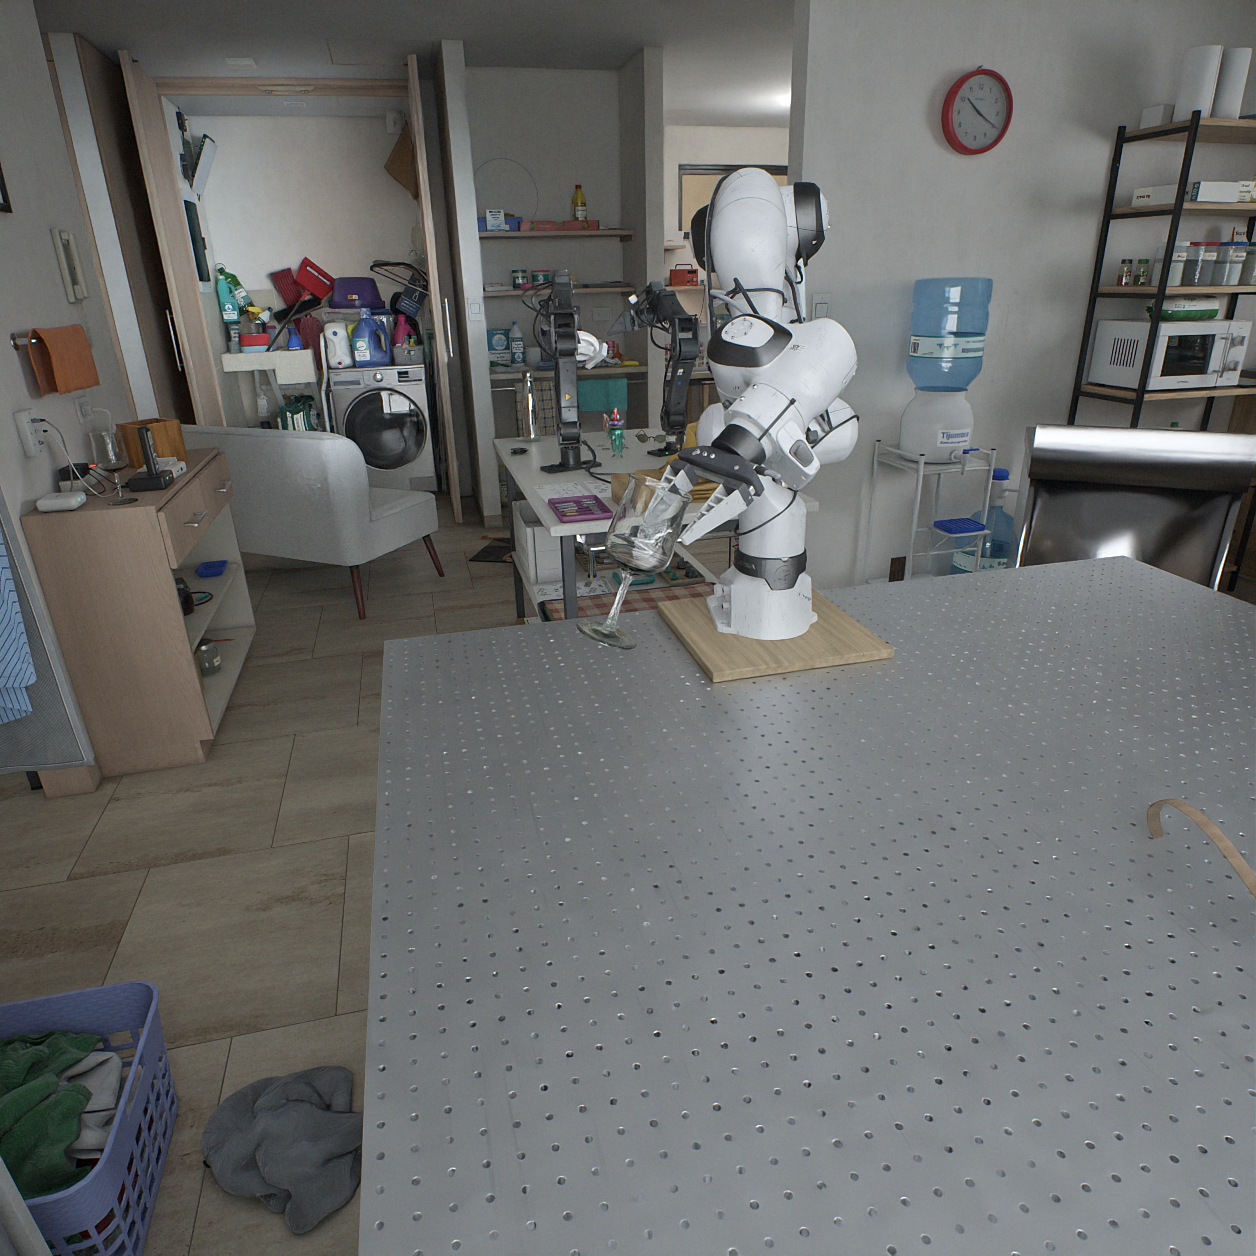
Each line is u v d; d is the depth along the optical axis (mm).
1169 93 3006
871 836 924
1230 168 3183
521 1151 597
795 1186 568
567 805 995
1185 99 2775
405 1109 630
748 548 1361
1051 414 3405
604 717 1193
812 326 991
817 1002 714
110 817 2240
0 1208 909
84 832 2179
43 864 2058
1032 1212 546
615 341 5083
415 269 5123
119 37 3596
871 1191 563
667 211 6437
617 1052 673
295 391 5778
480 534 4610
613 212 4799
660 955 770
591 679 1307
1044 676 1275
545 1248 535
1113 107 2975
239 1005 1637
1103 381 3281
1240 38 2993
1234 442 1962
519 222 4436
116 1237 1196
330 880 1982
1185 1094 621
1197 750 1067
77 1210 1062
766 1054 668
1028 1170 572
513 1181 577
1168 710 1166
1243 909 799
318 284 5504
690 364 2646
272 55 3994
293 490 3383
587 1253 531
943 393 2954
